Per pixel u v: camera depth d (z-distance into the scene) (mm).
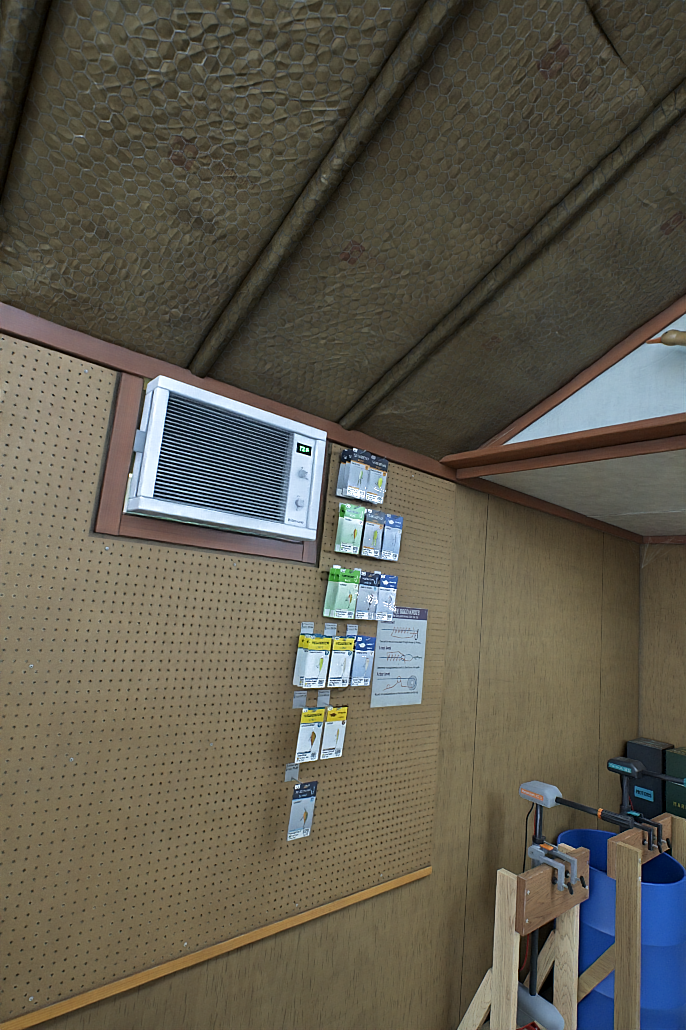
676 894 2342
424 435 2132
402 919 2061
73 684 1351
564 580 3011
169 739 1499
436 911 2185
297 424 1756
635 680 3531
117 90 988
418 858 2102
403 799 2069
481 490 2523
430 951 2149
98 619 1398
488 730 2480
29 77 952
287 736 1748
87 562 1389
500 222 1398
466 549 2455
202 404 1555
